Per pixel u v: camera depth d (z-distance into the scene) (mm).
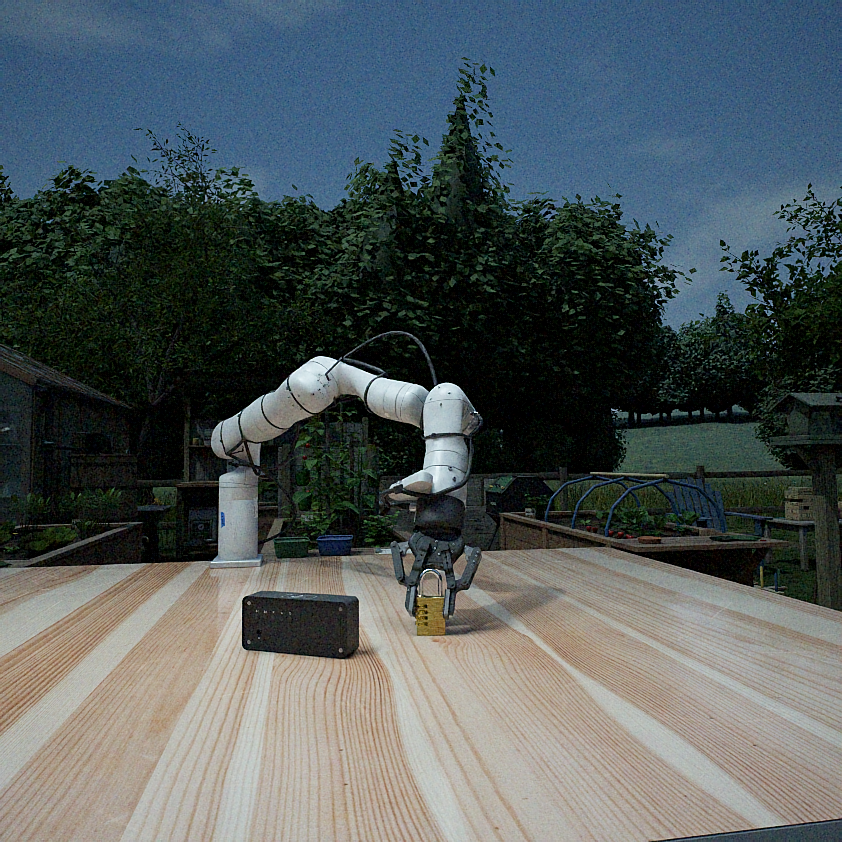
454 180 36046
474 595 1161
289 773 503
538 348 36976
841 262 11306
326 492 3363
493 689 682
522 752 534
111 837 419
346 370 1216
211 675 738
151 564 1565
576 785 479
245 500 1529
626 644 843
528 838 413
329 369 1213
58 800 466
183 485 7691
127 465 5760
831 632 889
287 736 571
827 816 434
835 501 2971
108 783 490
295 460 4766
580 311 36634
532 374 38339
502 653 810
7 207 36843
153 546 7905
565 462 38318
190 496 7765
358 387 1181
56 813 449
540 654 804
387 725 592
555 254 36107
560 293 37316
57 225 35319
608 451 39617
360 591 1209
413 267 34511
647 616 992
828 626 921
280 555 2705
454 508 949
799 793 464
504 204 40326
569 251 37674
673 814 439
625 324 40194
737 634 885
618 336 36796
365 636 896
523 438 41480
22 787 486
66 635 919
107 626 968
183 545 7646
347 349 33669
